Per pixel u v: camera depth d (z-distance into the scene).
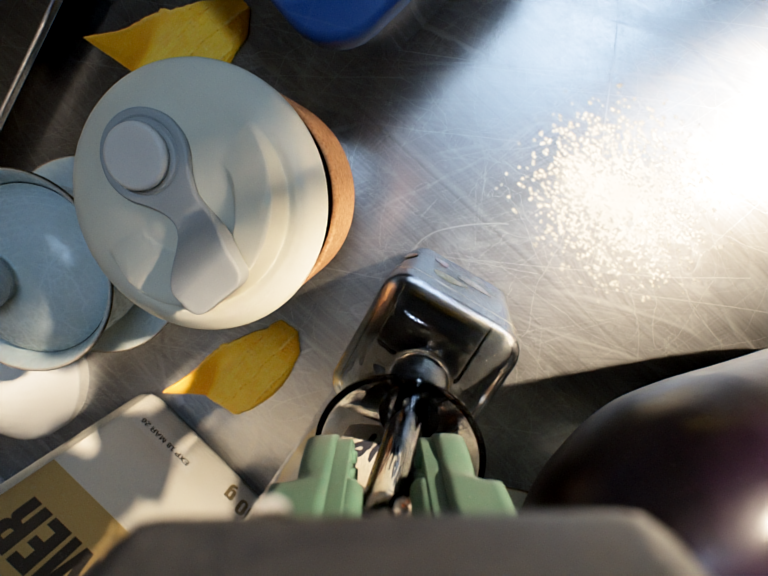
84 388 0.323
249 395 0.303
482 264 0.268
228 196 0.162
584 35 0.238
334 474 0.097
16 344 0.242
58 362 0.239
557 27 0.240
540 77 0.245
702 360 0.260
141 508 0.253
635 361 0.265
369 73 0.258
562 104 0.246
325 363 0.295
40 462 0.238
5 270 0.212
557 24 0.239
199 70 0.159
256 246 0.155
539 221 0.259
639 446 0.157
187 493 0.279
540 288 0.266
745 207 0.242
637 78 0.239
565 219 0.256
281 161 0.159
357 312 0.285
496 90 0.250
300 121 0.160
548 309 0.267
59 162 0.268
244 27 0.261
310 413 0.303
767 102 0.232
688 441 0.152
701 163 0.241
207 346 0.306
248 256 0.156
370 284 0.281
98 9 0.274
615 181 0.249
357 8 0.171
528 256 0.264
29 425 0.314
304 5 0.173
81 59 0.282
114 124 0.160
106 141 0.157
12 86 0.269
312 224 0.163
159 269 0.167
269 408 0.307
